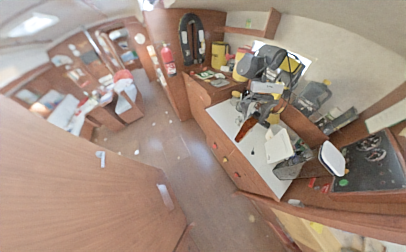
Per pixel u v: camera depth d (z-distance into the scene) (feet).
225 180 3.801
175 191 3.492
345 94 1.003
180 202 3.244
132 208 1.227
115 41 10.141
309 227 0.809
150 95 7.562
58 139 0.549
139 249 0.780
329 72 1.118
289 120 1.987
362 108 0.794
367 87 0.633
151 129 5.358
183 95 4.270
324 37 0.891
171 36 2.137
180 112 5.015
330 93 1.100
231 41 2.838
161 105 6.662
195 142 4.888
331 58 0.974
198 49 2.772
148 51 6.769
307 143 1.738
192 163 4.243
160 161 4.240
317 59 1.202
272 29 1.462
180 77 3.467
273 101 0.786
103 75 5.630
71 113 4.248
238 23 2.204
